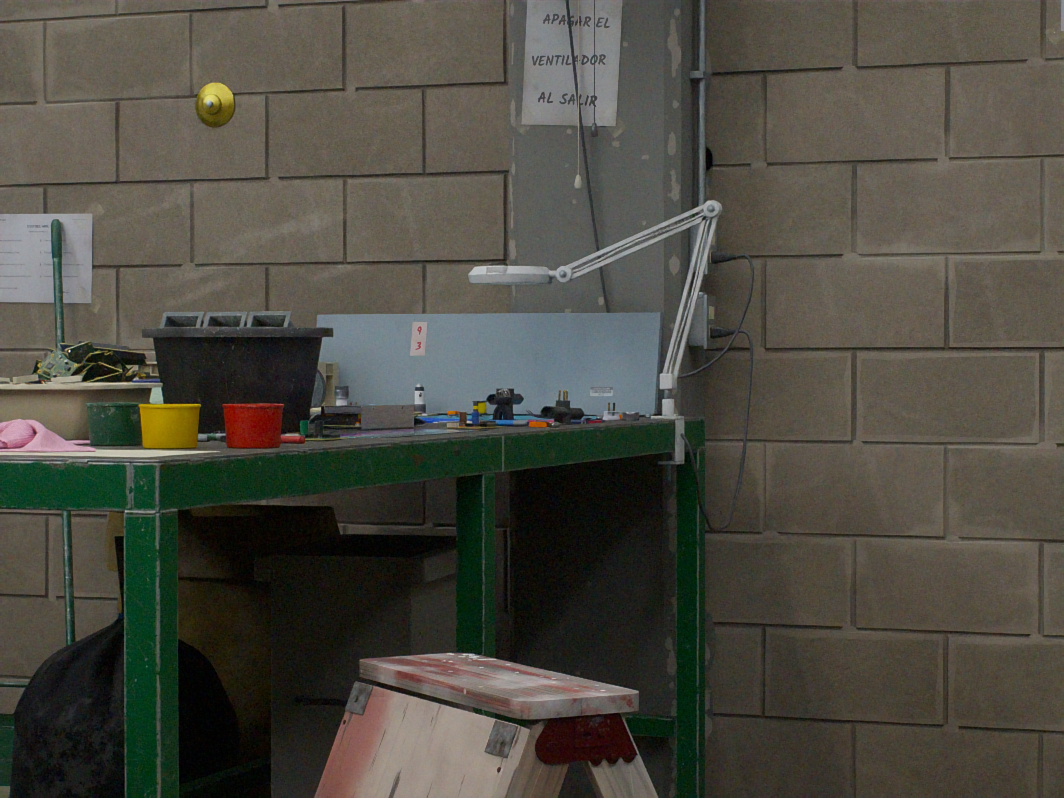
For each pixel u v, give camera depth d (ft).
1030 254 17.035
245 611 16.571
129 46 19.488
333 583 13.974
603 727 9.527
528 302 17.593
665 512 17.273
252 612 16.573
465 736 9.674
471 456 13.129
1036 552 17.038
